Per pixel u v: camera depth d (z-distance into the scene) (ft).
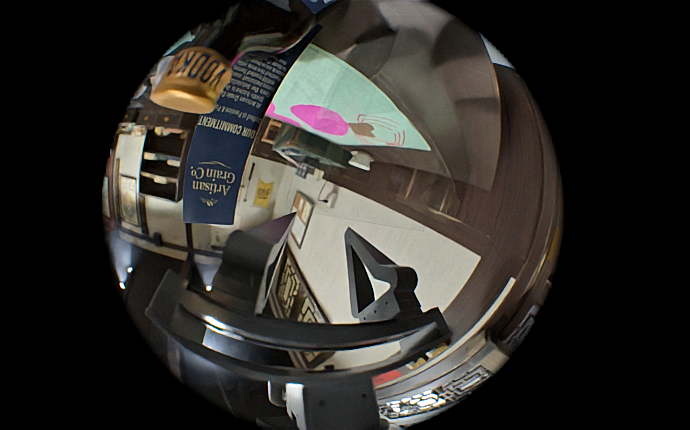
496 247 0.693
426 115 0.519
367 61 0.329
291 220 0.328
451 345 0.673
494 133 0.279
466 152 0.589
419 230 1.464
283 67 0.219
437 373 0.535
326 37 0.235
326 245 2.900
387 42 0.200
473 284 0.800
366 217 2.177
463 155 0.643
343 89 0.585
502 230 0.665
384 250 1.808
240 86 0.187
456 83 0.220
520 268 0.390
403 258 1.559
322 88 0.622
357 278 0.334
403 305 0.190
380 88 0.481
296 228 4.216
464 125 0.399
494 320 0.411
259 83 0.211
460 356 0.481
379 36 0.184
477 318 0.604
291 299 4.142
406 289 0.221
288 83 0.612
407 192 1.672
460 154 0.659
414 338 0.186
